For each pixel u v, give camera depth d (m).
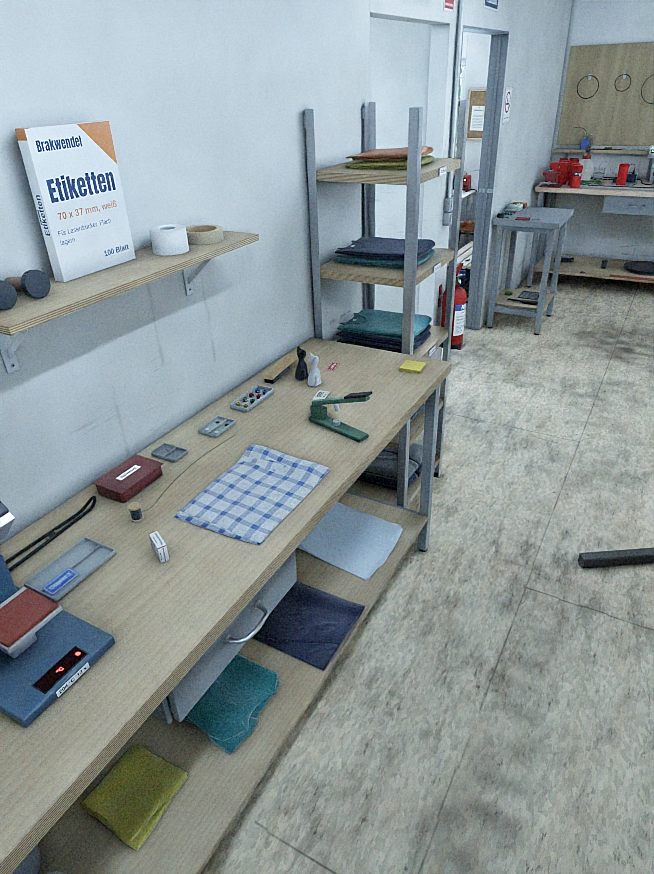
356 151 2.468
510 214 4.523
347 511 2.480
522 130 4.639
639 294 5.462
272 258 2.119
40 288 1.232
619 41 5.092
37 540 1.403
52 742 0.976
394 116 3.383
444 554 2.604
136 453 1.744
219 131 1.745
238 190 1.878
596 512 2.814
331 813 1.704
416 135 1.926
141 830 1.484
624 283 5.752
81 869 1.425
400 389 2.025
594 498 2.905
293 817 1.699
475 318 4.813
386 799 1.732
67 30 1.277
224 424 1.854
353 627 2.022
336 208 2.430
